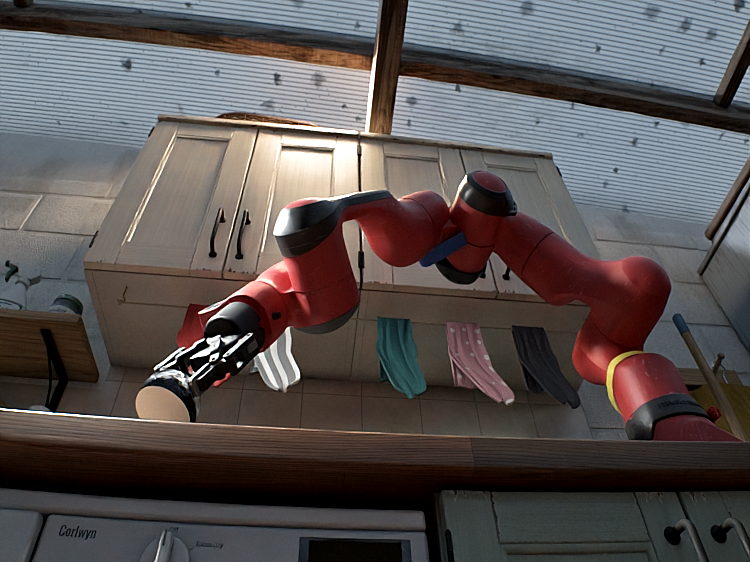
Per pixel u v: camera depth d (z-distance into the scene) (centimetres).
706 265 190.1
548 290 102.7
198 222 129.3
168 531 49.6
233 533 53.1
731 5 170.0
